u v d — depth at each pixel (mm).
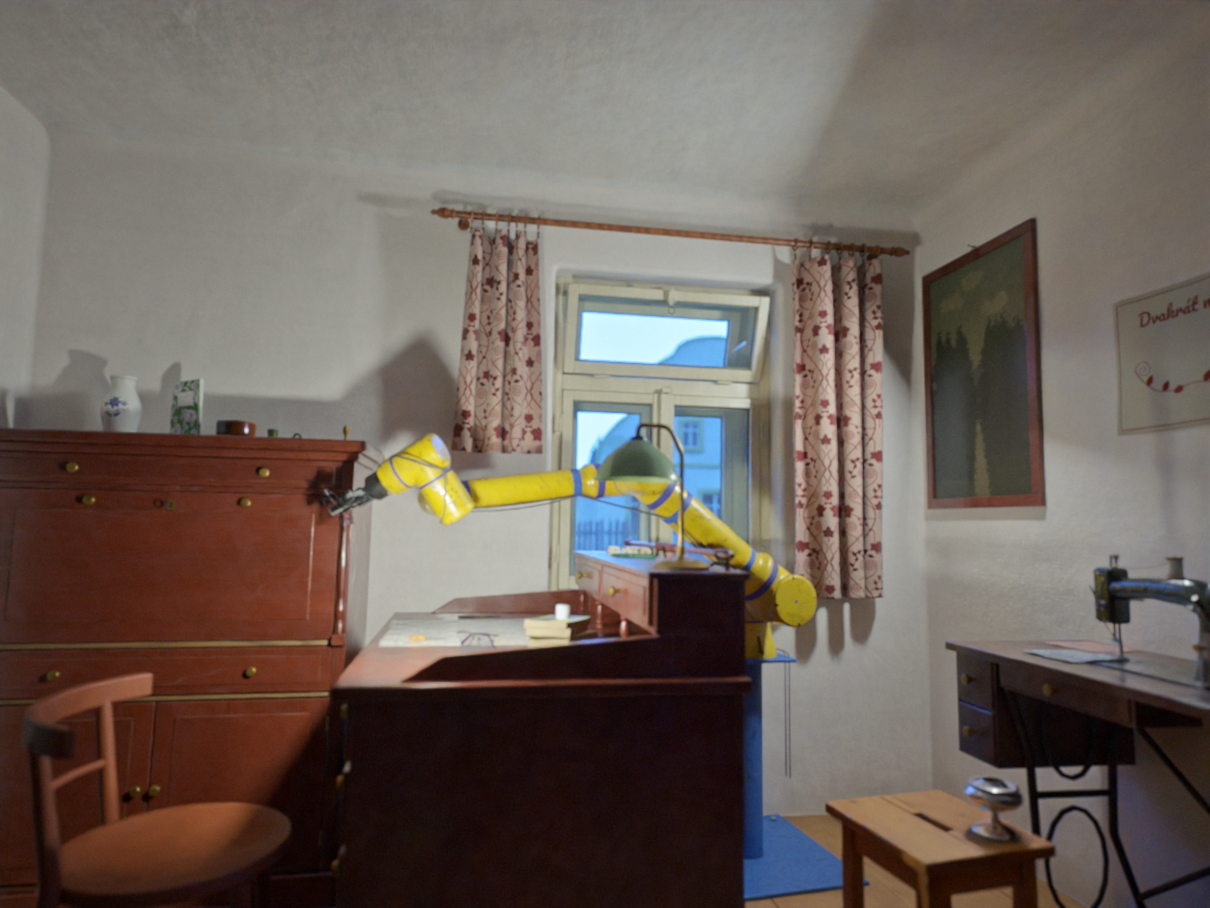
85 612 2070
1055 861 2302
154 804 2060
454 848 1415
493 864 1424
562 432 2897
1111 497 2141
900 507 3007
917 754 2922
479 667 1459
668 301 2905
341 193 2741
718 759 1517
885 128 2479
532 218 2740
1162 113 2032
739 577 1549
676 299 2924
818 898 2194
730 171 2792
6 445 2057
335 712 2155
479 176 2815
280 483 2191
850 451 2833
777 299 3029
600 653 1502
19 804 2003
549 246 2857
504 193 2845
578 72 2201
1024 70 2163
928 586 2968
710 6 1916
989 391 2638
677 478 1582
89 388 2537
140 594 2097
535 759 1455
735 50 2088
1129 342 2091
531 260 2775
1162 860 1958
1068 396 2307
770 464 3039
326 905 2090
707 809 1504
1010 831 1538
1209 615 1534
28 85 2341
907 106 2350
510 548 2727
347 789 1411
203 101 2400
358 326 2707
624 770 1483
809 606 2308
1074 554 2263
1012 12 1926
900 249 2980
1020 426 2484
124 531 2105
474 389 2646
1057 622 2319
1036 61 2122
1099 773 2154
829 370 2831
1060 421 2334
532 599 2584
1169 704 1447
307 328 2676
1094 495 2199
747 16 1951
